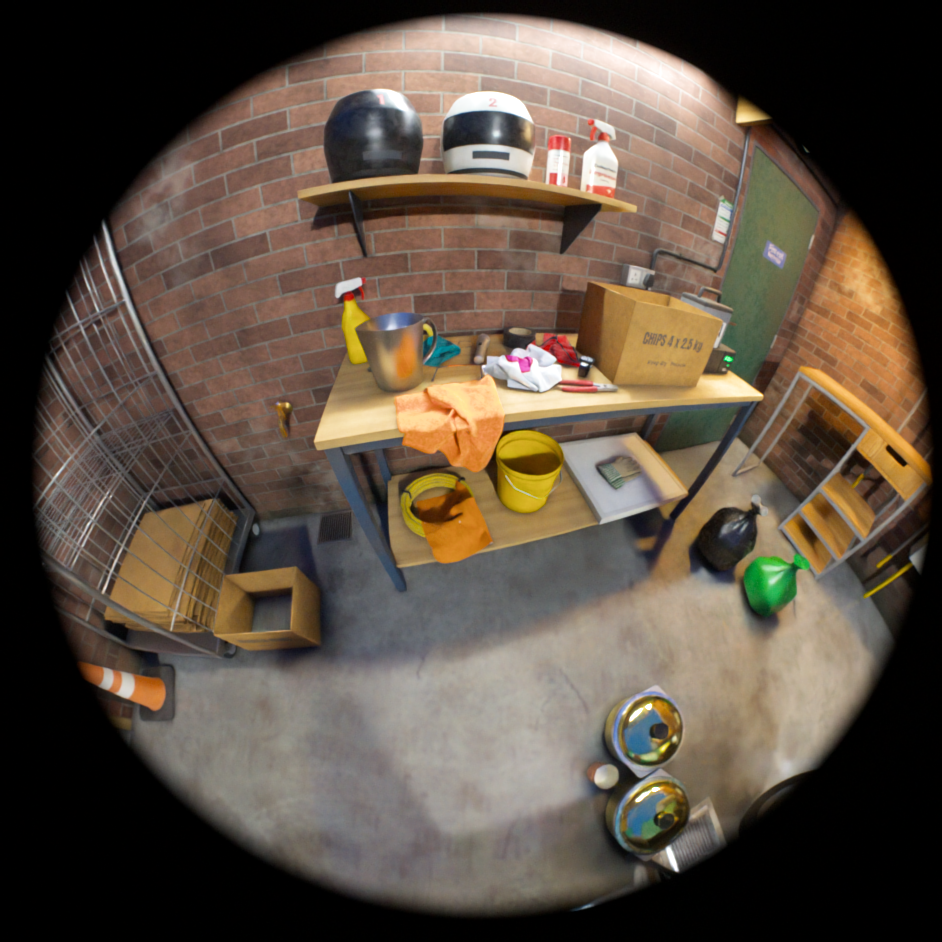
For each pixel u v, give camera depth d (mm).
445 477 1289
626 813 440
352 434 565
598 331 787
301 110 339
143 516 949
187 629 656
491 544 1124
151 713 499
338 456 601
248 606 982
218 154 329
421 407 628
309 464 1223
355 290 791
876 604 775
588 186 586
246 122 298
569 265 889
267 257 617
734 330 1245
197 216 427
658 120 479
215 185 392
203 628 733
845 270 767
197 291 582
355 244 688
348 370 795
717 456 1120
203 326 667
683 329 658
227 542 1038
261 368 857
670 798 434
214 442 976
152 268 450
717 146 520
